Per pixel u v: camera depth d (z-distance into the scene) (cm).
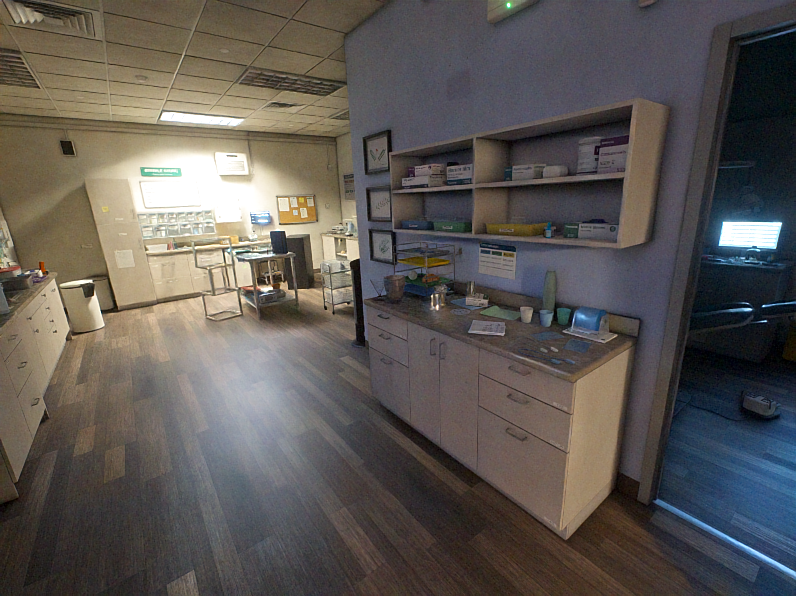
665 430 182.6
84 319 501.5
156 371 374.8
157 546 179.7
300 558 170.5
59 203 577.6
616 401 178.8
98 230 568.3
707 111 142.2
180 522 192.9
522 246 222.2
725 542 169.3
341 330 471.1
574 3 173.5
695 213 151.3
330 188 847.6
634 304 178.0
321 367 367.6
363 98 323.2
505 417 180.1
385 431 261.4
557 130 185.1
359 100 328.6
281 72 408.7
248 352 413.3
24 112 524.6
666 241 162.4
